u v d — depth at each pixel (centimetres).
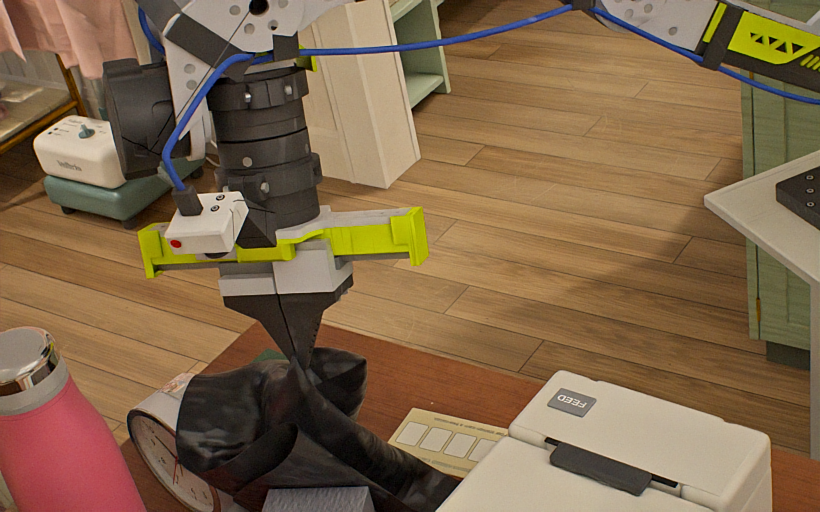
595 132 311.8
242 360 105.5
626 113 317.1
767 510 73.5
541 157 306.2
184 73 69.9
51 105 347.4
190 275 289.5
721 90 318.4
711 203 107.5
